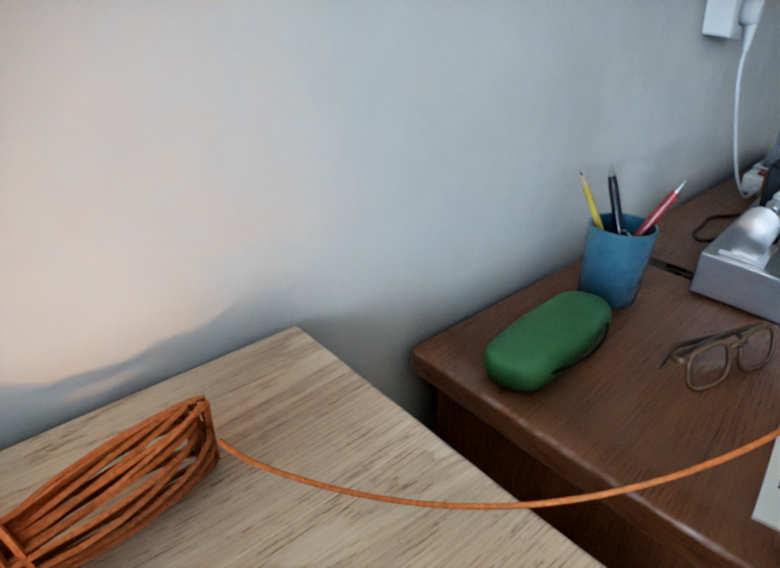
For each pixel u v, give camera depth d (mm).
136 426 227
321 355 336
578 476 370
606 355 470
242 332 353
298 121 319
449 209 452
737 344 431
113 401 308
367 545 221
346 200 369
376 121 360
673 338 495
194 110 275
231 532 225
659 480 203
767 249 509
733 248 534
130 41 239
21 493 233
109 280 279
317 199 352
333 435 275
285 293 365
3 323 247
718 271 540
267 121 306
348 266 396
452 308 517
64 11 213
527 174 513
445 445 271
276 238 342
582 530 414
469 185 458
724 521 316
